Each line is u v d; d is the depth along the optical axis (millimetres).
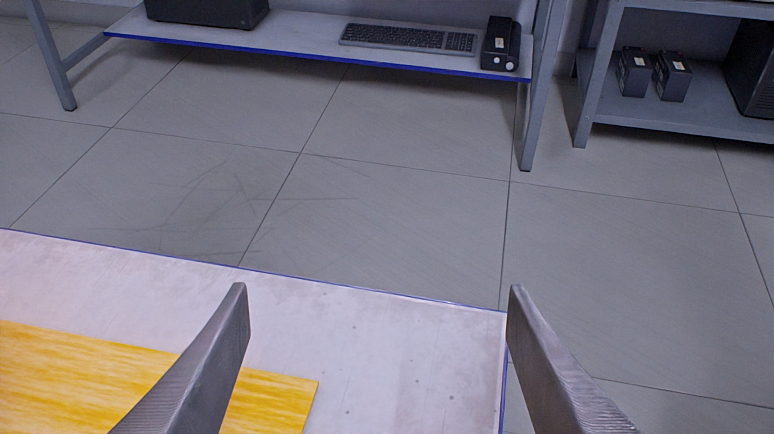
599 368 1189
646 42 1984
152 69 2105
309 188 1609
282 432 255
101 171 1650
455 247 1446
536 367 130
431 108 1936
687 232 1502
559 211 1555
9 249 341
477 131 1837
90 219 1498
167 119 1858
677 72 1700
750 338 1252
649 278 1379
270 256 1411
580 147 1775
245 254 1415
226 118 1868
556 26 1400
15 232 351
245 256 1410
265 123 1850
